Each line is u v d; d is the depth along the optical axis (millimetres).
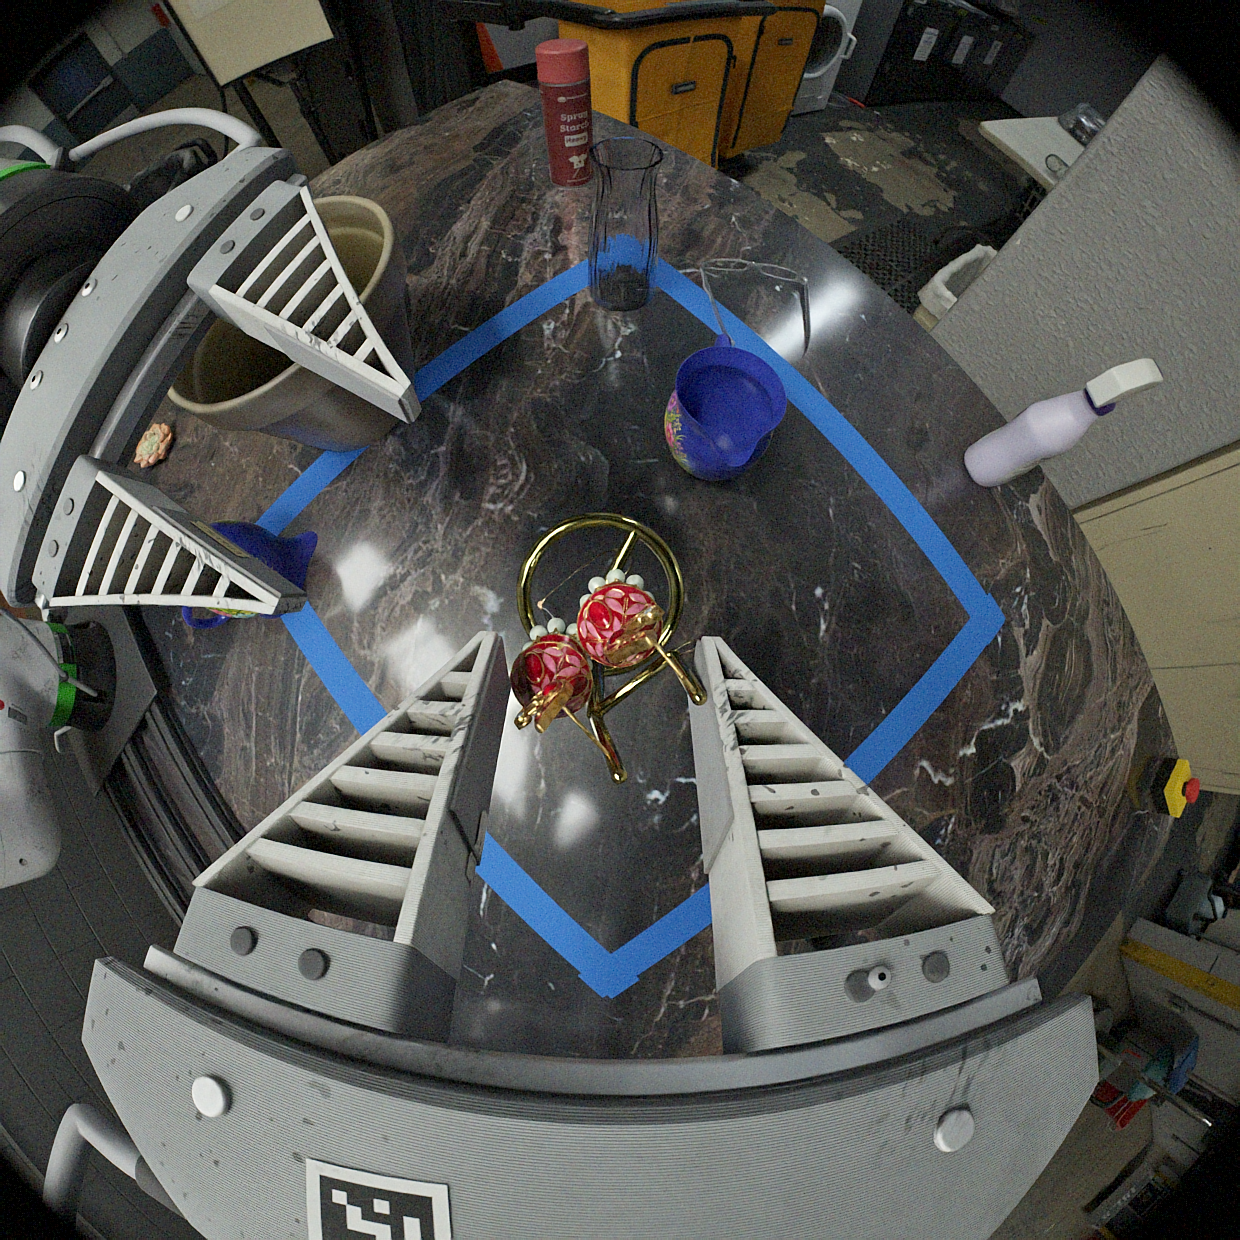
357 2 655
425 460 495
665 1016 438
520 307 512
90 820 1147
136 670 442
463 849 78
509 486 491
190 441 507
